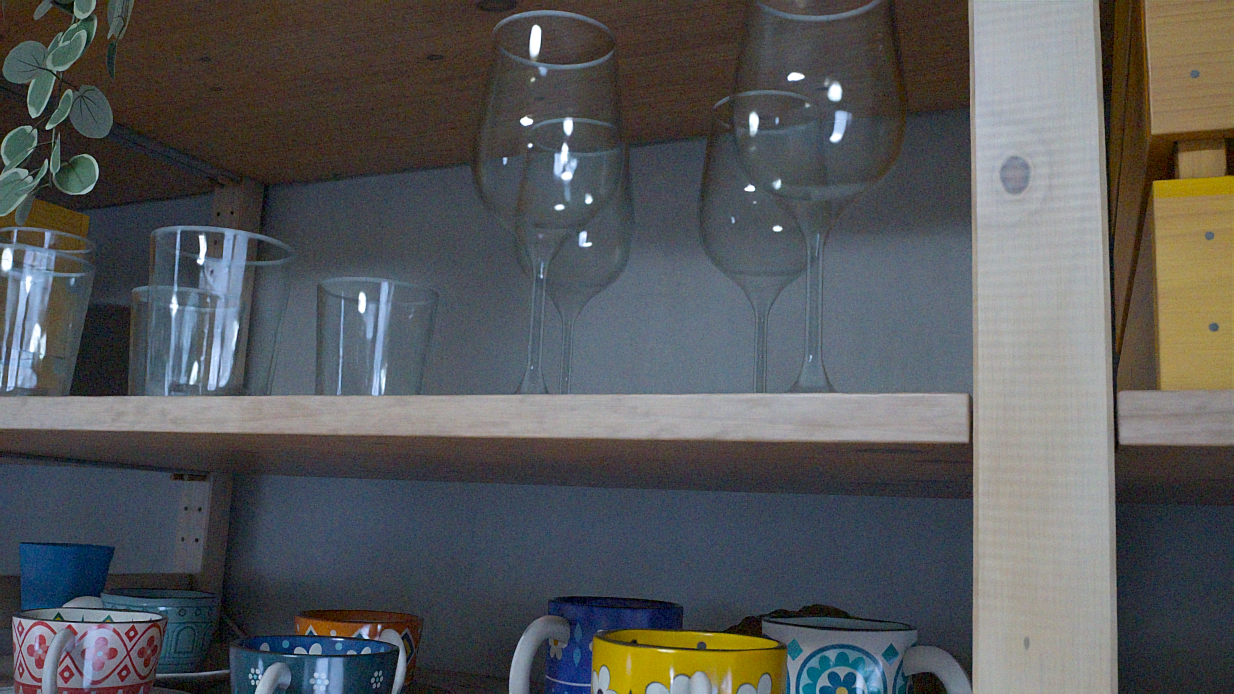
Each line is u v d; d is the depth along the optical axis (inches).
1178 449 13.63
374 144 41.01
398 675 25.68
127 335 49.85
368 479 42.72
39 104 20.64
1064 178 14.20
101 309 50.91
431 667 40.09
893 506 34.13
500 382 40.94
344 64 33.74
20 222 19.57
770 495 35.85
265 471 39.71
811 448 16.19
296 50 32.84
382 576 41.68
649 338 38.67
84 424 21.26
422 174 44.19
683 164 39.29
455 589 40.23
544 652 38.29
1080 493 13.47
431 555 40.92
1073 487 13.52
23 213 19.57
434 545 40.94
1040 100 14.50
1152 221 14.29
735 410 15.66
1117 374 29.42
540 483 36.86
